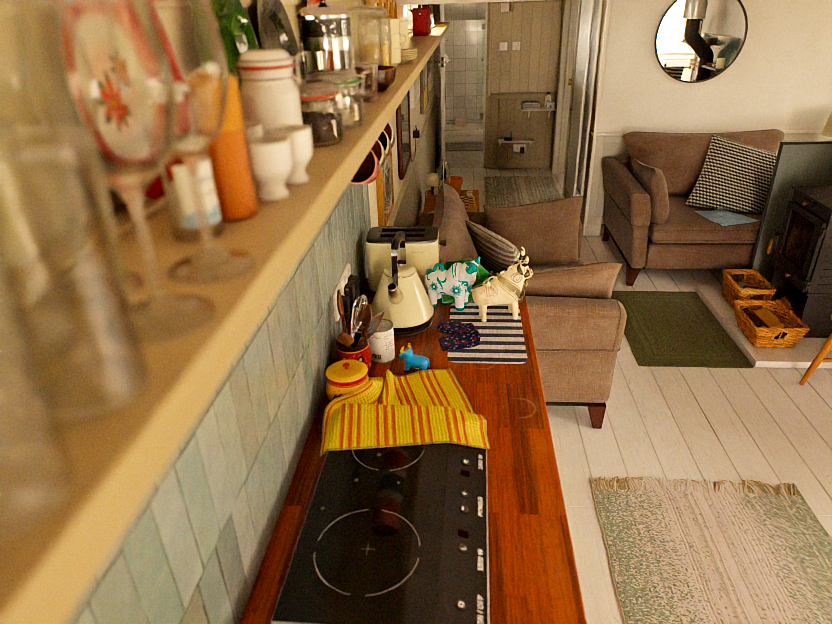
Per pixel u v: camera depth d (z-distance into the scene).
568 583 1.080
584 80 4.647
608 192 4.694
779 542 2.234
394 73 1.414
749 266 4.049
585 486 2.528
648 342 3.534
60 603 0.246
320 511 1.164
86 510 0.263
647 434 2.813
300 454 1.397
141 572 0.710
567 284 2.589
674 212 4.194
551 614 1.027
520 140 6.992
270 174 0.642
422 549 1.077
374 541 1.096
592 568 2.167
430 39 3.192
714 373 3.243
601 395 2.773
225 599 0.963
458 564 1.058
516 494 1.277
